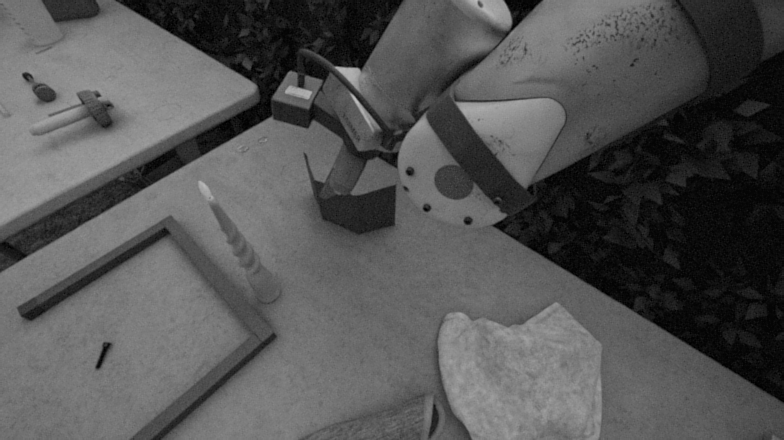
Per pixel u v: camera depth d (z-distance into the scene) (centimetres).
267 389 46.1
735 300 61.4
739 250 60.8
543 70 19.7
